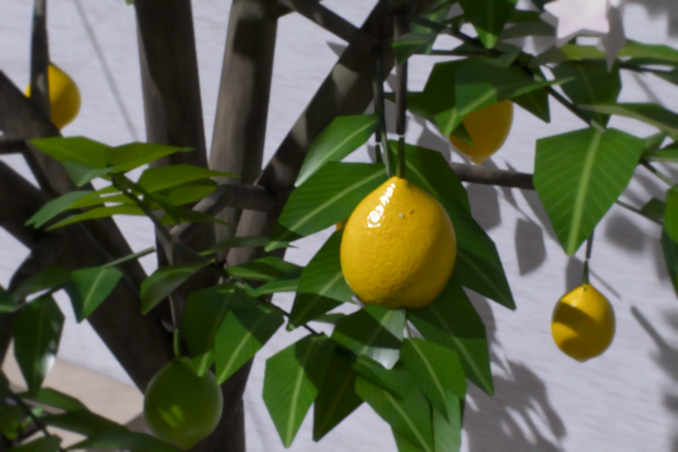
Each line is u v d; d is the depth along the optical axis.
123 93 2.083
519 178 1.051
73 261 1.059
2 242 2.391
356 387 0.629
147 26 1.032
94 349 2.347
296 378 0.649
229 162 1.180
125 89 2.077
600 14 0.428
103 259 1.083
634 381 1.729
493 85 0.439
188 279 1.150
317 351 0.660
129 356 1.143
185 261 1.141
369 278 0.663
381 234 0.658
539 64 0.496
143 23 1.033
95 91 2.117
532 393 1.830
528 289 1.774
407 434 0.609
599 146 0.422
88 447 0.762
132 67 2.052
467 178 1.046
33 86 1.244
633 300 1.688
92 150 0.643
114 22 2.040
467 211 0.721
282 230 0.715
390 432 2.008
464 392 0.624
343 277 0.688
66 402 0.842
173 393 0.871
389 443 2.017
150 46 1.040
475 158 1.117
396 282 0.659
